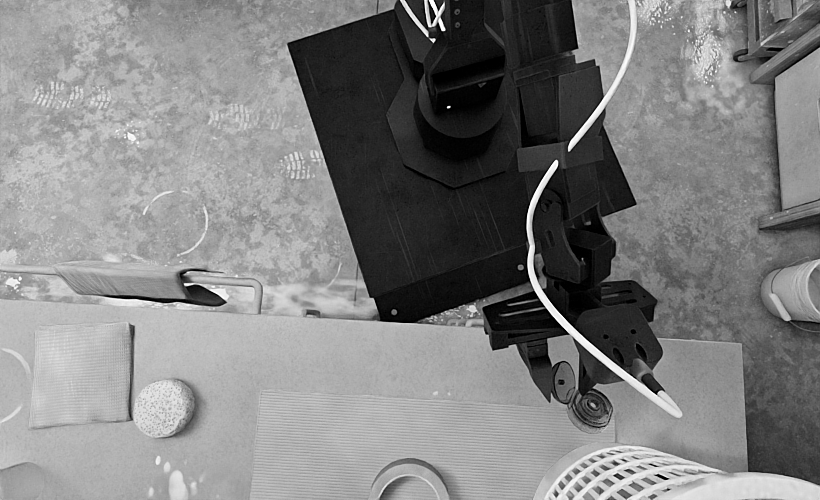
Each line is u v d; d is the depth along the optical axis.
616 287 0.421
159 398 0.571
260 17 1.626
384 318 1.451
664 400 0.270
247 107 1.574
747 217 1.512
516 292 1.476
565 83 0.326
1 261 1.494
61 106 1.576
